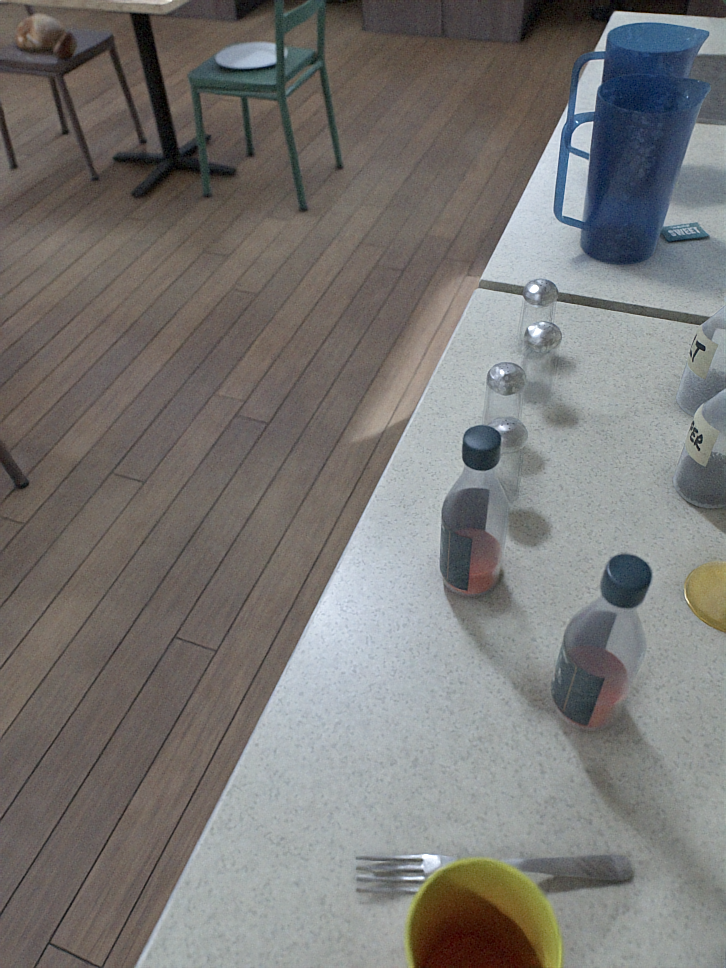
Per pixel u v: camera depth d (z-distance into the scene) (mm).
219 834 561
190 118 3732
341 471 2060
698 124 1343
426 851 546
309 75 2908
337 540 1899
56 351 2486
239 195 3164
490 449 572
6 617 1786
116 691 1644
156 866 1399
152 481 2066
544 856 541
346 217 3000
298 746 604
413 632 669
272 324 2535
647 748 590
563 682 574
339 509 1968
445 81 3910
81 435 2204
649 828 550
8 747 1568
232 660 1682
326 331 2494
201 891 535
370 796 574
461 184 3144
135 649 1712
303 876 539
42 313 2639
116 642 1727
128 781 1509
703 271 1031
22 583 1852
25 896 1374
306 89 3920
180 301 2651
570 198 1183
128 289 2717
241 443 2152
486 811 563
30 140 3639
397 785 579
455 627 671
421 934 450
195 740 1560
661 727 601
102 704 1624
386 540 741
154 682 1654
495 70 3982
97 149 3535
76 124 3150
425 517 758
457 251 2792
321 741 605
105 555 1899
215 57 2964
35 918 1349
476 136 3449
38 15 3101
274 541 1906
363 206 3054
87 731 1584
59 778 1519
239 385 2326
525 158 3279
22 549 1924
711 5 3812
